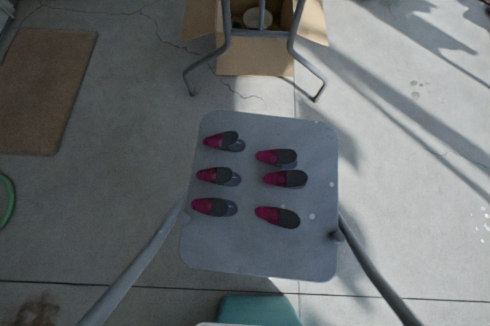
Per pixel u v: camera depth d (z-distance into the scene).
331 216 0.446
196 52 1.119
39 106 0.983
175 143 0.960
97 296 0.771
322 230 0.437
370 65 1.125
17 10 1.172
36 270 0.791
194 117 1.003
